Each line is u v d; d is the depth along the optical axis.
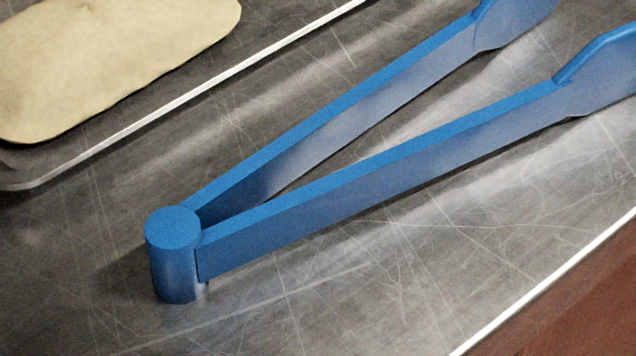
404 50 0.538
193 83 0.496
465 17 0.507
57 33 0.505
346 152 0.494
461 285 0.446
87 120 0.504
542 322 0.468
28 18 0.515
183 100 0.493
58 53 0.501
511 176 0.485
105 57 0.505
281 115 0.509
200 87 0.496
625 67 0.498
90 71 0.502
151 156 0.492
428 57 0.493
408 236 0.463
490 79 0.525
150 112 0.484
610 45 0.478
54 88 0.495
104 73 0.505
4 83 0.501
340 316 0.437
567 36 0.546
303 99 0.515
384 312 0.438
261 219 0.429
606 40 0.476
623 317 0.669
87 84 0.501
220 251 0.428
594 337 0.650
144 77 0.515
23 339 0.428
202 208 0.434
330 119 0.464
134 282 0.447
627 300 0.652
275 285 0.446
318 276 0.449
